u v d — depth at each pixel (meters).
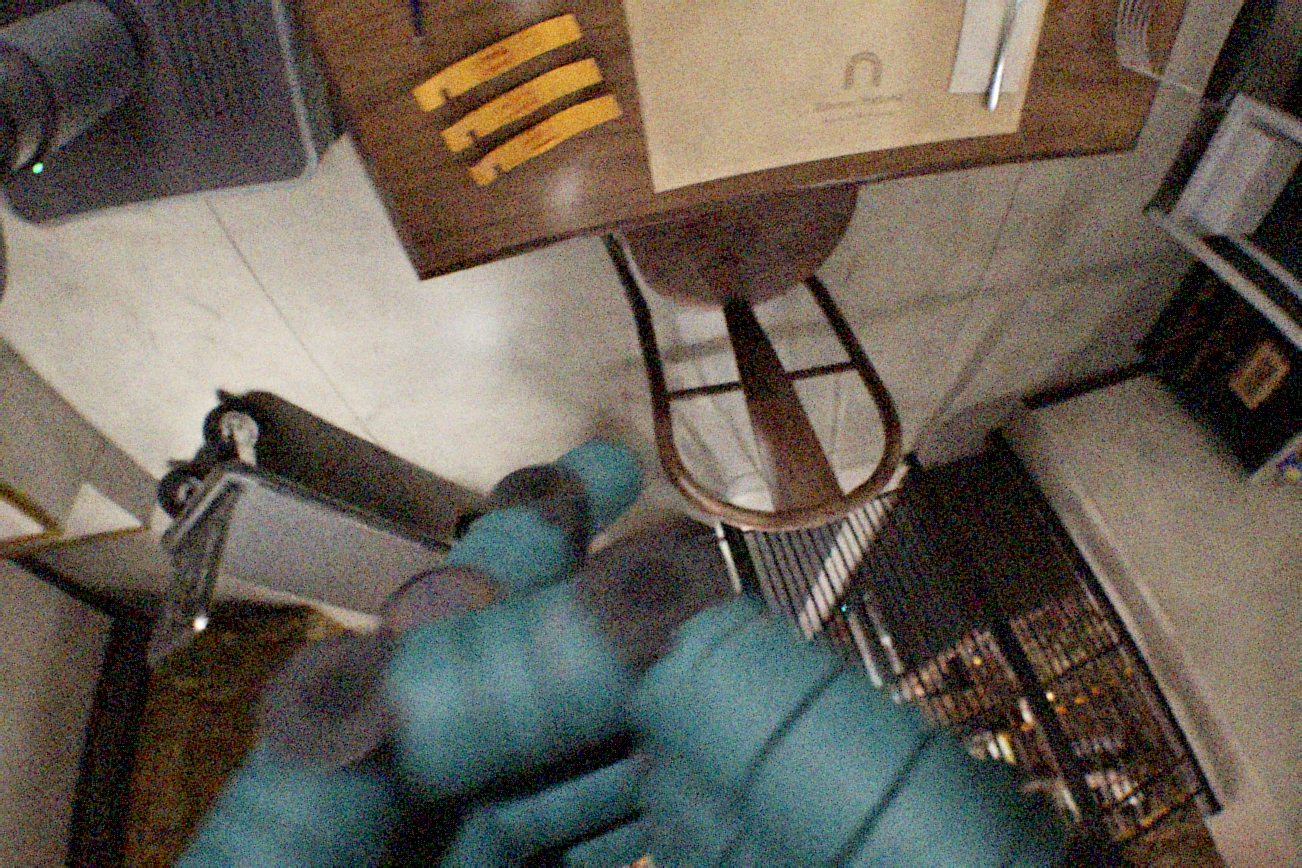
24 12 0.413
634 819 0.113
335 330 1.294
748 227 0.819
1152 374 2.420
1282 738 1.191
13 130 0.342
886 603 2.081
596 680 0.077
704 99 0.375
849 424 2.175
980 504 2.324
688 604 0.085
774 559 2.269
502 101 0.340
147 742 1.896
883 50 0.365
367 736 0.063
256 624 2.347
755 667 0.072
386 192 0.373
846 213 0.826
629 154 0.397
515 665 0.075
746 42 0.347
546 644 0.078
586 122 0.365
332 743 0.061
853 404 2.070
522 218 0.418
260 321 1.211
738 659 0.073
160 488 1.388
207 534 1.223
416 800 0.070
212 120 0.635
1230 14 1.002
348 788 0.059
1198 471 2.001
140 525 1.406
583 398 1.704
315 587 1.708
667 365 1.674
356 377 1.427
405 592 0.124
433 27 0.297
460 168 0.375
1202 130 1.330
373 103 0.322
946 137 0.434
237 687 2.119
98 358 1.129
